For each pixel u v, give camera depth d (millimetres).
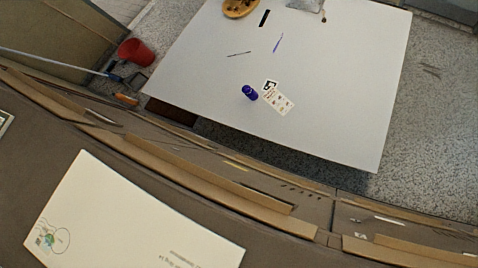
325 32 1409
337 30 1423
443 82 2155
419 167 1806
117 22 1957
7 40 1139
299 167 1736
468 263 208
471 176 1800
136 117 505
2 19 1079
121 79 1861
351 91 1256
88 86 1830
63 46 1533
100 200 145
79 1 1551
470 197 1727
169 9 2299
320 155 1103
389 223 384
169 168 206
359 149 1130
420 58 2247
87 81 1819
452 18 2479
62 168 152
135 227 141
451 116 2014
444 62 2254
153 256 135
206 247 143
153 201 151
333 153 1112
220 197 190
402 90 2082
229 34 1356
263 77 1250
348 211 389
